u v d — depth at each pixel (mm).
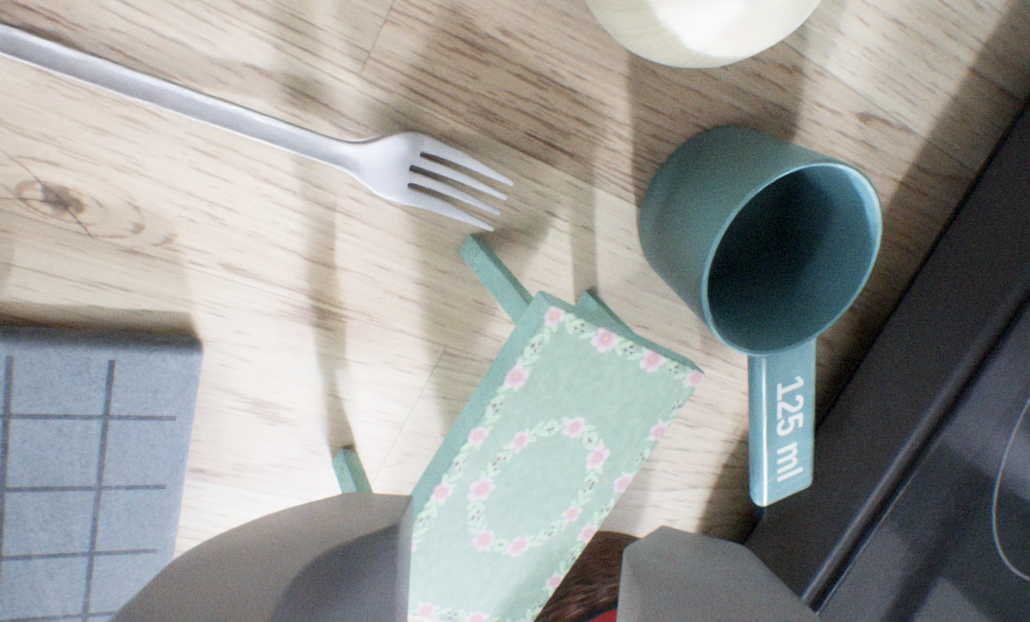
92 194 239
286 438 297
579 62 276
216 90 239
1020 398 348
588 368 250
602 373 253
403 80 257
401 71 256
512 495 261
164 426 268
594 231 306
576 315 240
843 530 358
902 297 363
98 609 288
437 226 282
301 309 277
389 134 256
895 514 351
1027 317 325
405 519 146
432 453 323
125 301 255
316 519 134
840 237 306
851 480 360
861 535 356
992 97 350
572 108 282
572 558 284
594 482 272
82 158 234
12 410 248
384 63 253
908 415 347
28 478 259
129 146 237
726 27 221
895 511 350
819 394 391
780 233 330
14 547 267
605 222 306
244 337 274
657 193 298
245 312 271
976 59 337
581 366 249
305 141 242
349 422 303
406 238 280
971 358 334
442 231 284
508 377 241
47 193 234
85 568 280
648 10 222
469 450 247
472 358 311
